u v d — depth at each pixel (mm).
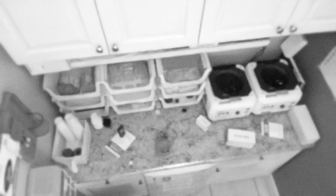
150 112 1715
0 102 952
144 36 1030
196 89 1661
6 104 950
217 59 1761
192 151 1581
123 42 1034
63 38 964
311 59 1552
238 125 1677
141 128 1654
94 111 1709
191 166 1603
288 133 1654
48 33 932
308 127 1579
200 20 995
